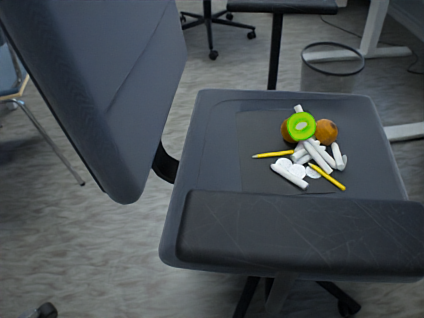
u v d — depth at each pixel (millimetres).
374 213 285
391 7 2065
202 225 292
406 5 1967
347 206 293
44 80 298
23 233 1060
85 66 318
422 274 245
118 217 1092
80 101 321
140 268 951
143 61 466
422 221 272
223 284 899
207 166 624
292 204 301
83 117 332
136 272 943
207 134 689
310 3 652
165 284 910
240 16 2222
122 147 394
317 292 856
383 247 259
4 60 1053
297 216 291
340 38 1913
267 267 267
